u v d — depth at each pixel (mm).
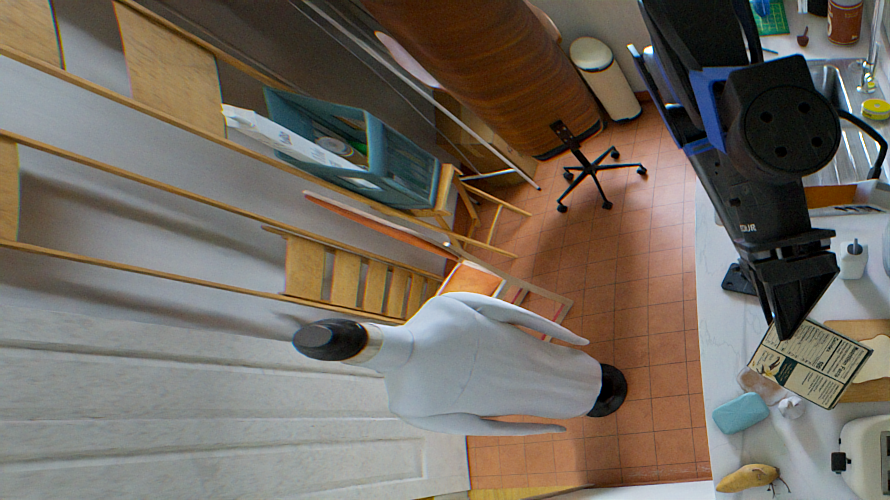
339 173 1023
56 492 755
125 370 802
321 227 1139
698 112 169
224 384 858
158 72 958
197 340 851
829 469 609
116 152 970
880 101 696
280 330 1023
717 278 652
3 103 928
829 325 623
